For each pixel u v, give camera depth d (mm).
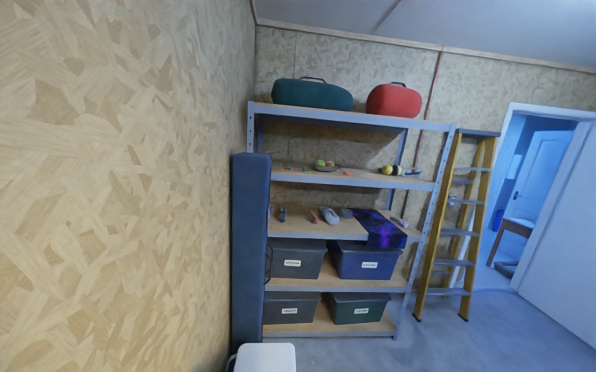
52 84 212
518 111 1740
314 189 1737
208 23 600
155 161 393
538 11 1073
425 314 1872
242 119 1168
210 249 756
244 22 1057
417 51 1514
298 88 1178
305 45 1444
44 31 203
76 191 245
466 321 1816
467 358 1505
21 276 197
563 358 1570
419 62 1536
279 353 1071
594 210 1737
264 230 1019
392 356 1471
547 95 1685
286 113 1087
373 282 1481
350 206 1807
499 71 1601
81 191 251
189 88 510
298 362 1376
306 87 1184
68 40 225
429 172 1782
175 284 506
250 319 1146
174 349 523
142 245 372
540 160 2811
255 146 1601
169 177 446
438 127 1175
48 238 218
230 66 857
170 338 499
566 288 1869
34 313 210
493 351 1576
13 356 195
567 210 1909
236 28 911
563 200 1943
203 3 558
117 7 285
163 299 455
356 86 1544
